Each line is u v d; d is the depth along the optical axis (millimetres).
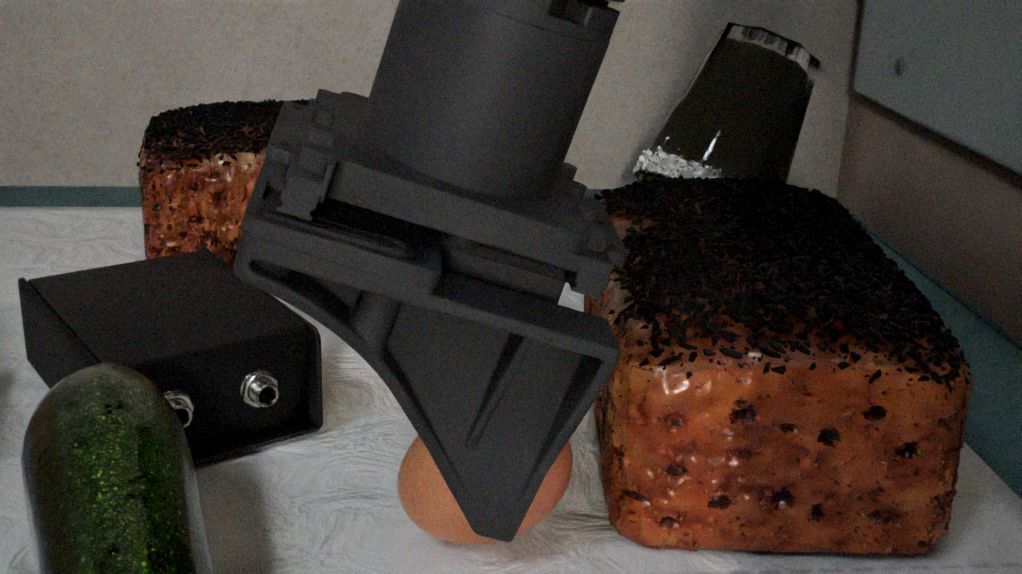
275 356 413
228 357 402
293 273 293
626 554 361
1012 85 594
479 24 283
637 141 825
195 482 319
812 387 337
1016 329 612
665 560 358
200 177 537
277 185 304
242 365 406
